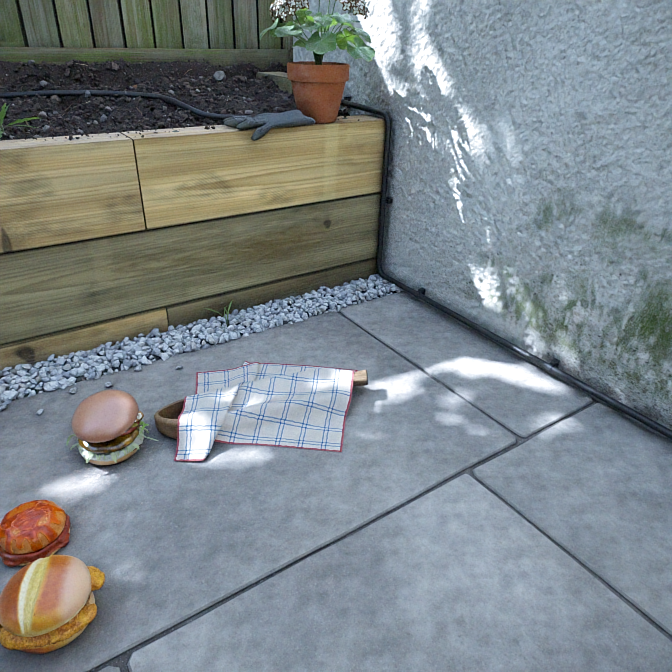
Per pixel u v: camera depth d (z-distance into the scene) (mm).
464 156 1325
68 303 1223
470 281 1414
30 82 1675
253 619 729
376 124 1481
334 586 775
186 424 1012
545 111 1118
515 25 1125
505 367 1289
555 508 912
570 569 808
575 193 1109
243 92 1779
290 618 732
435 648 701
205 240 1344
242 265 1432
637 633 725
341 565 805
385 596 763
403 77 1427
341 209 1536
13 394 1129
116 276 1258
